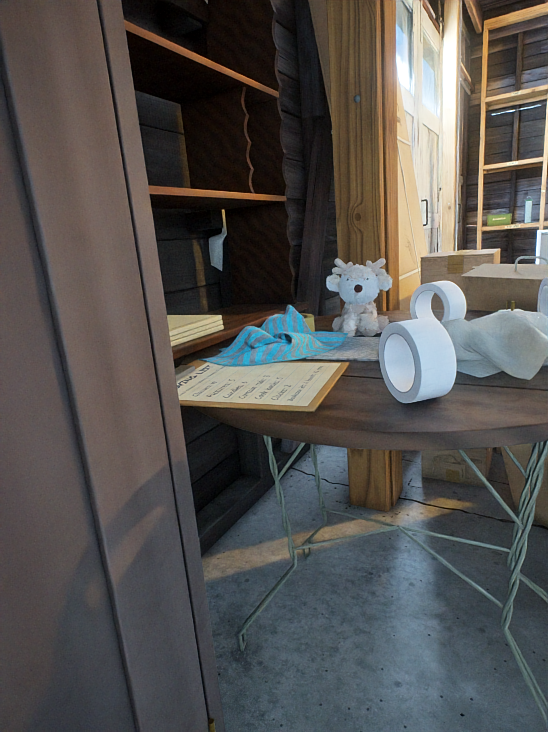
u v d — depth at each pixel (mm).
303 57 2031
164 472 538
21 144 375
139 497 505
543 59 5328
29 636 411
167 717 566
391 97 1364
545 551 1368
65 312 415
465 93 5686
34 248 395
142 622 520
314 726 937
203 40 1431
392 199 1430
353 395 665
